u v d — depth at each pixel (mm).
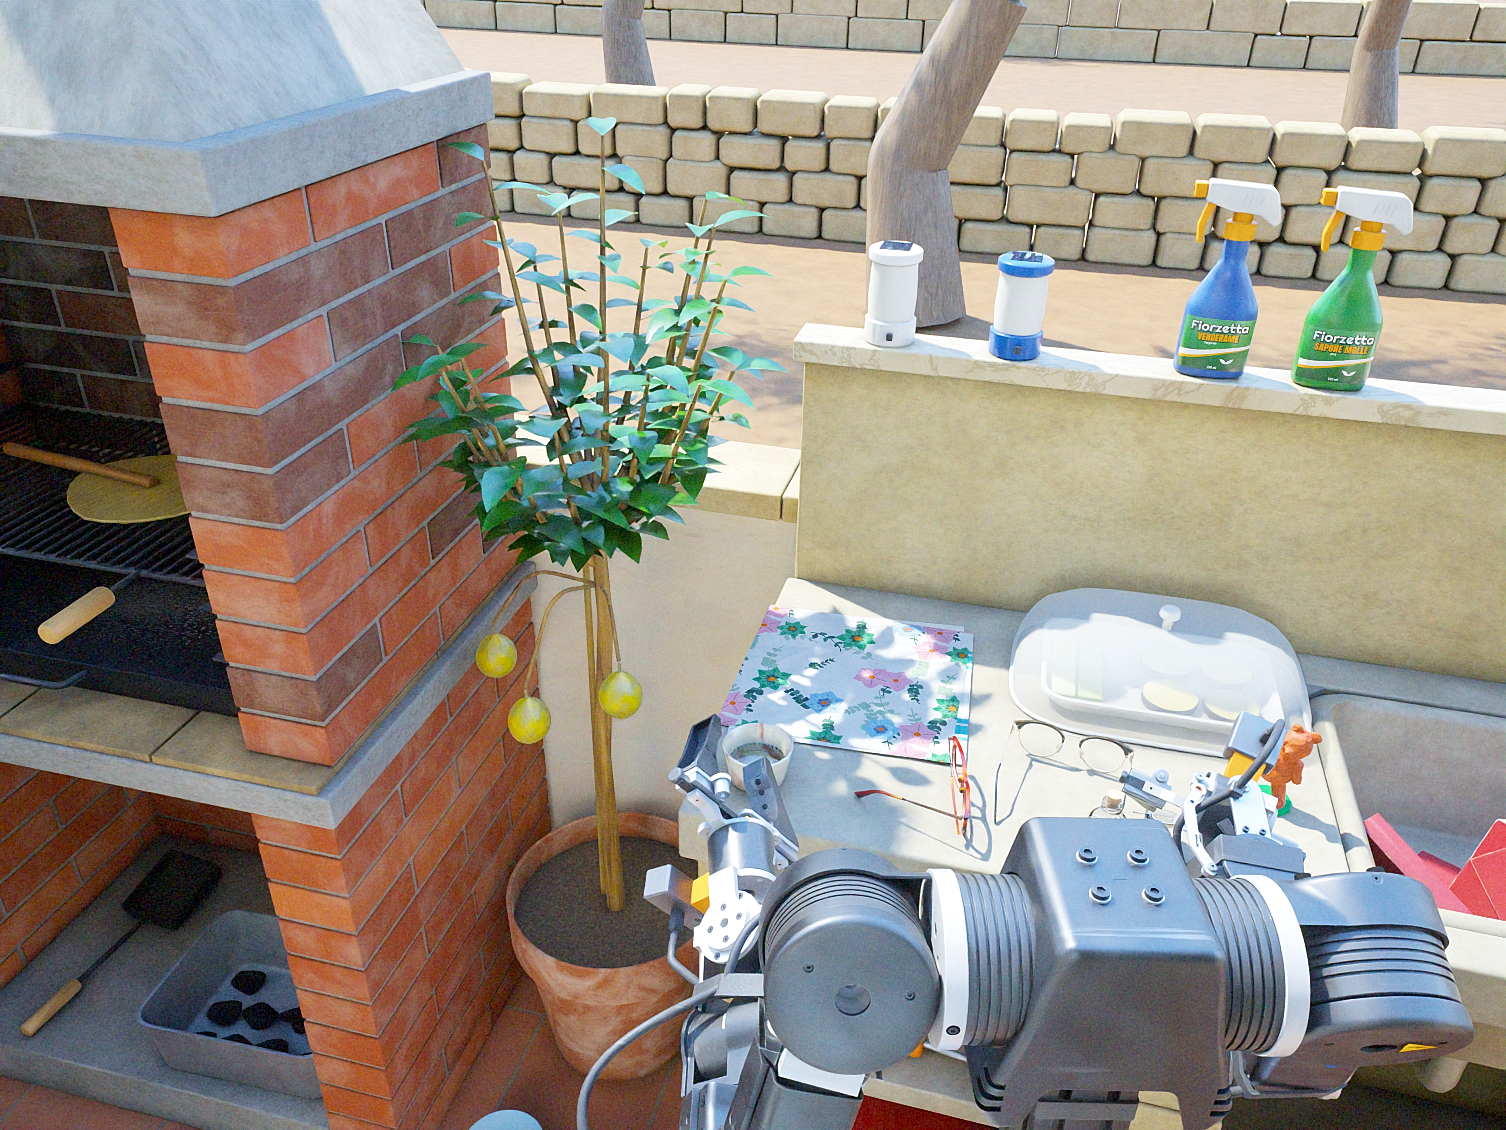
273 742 1411
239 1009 1927
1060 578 1603
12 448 1648
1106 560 1573
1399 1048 679
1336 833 1261
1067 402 1481
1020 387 1487
